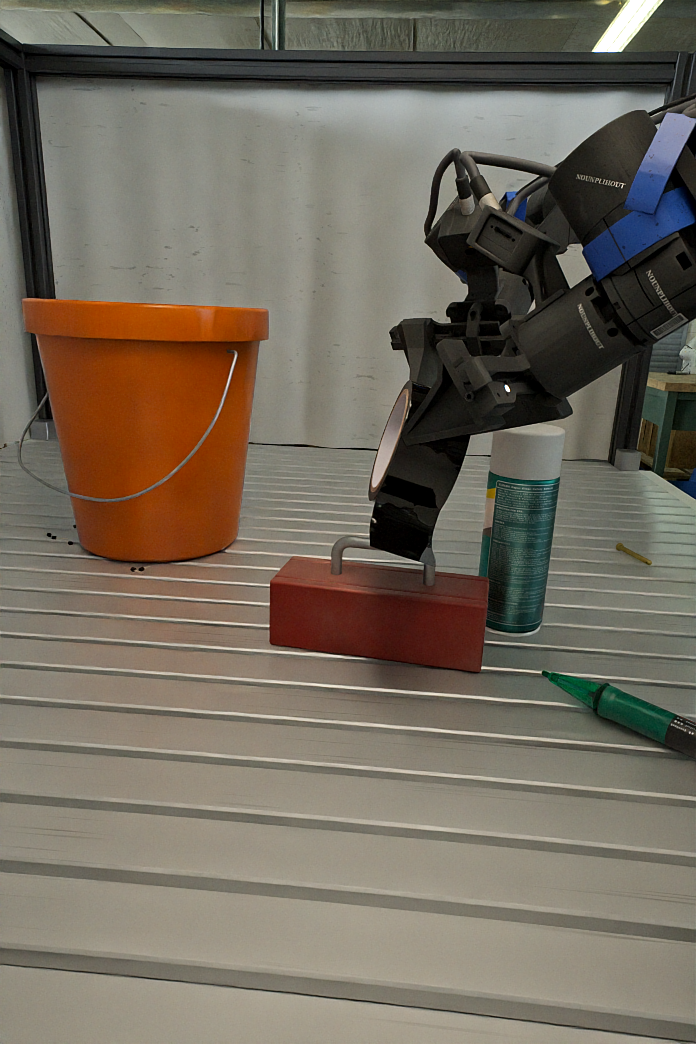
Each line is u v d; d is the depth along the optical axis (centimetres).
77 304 66.7
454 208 62.6
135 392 70.1
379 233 136.4
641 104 126.8
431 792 42.7
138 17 547.8
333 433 147.1
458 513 102.6
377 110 130.8
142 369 69.3
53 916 33.4
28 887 34.9
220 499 79.3
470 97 128.8
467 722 50.1
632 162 38.7
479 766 45.3
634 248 39.2
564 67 122.3
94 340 68.4
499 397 41.6
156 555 77.4
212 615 65.7
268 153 134.1
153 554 77.3
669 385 328.5
